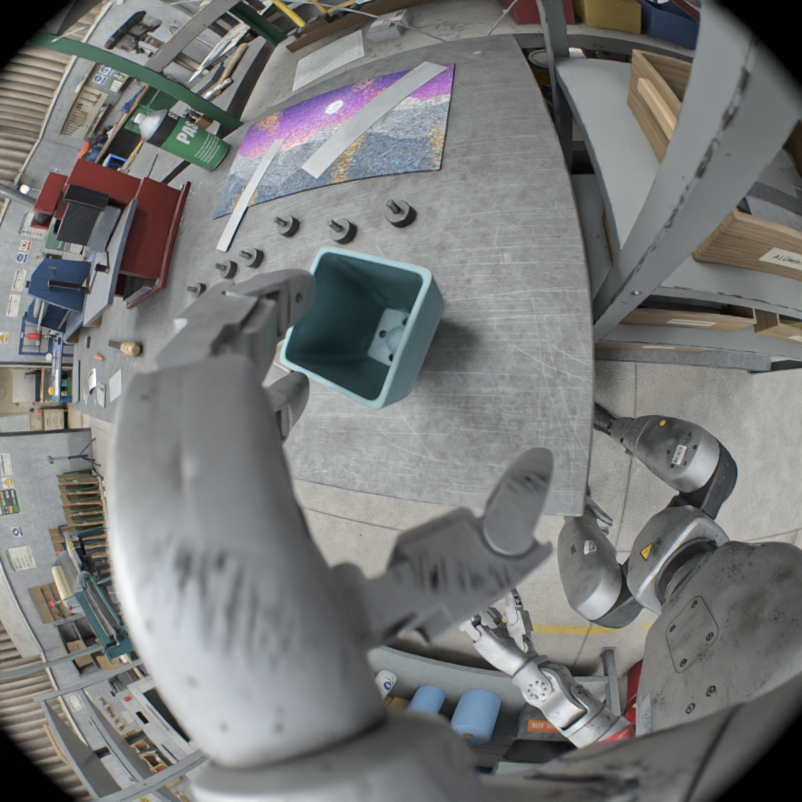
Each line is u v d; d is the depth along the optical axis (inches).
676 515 10.26
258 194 13.98
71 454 113.14
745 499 24.73
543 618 38.02
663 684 4.11
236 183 14.97
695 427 11.69
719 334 16.03
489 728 26.20
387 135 10.81
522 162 8.81
